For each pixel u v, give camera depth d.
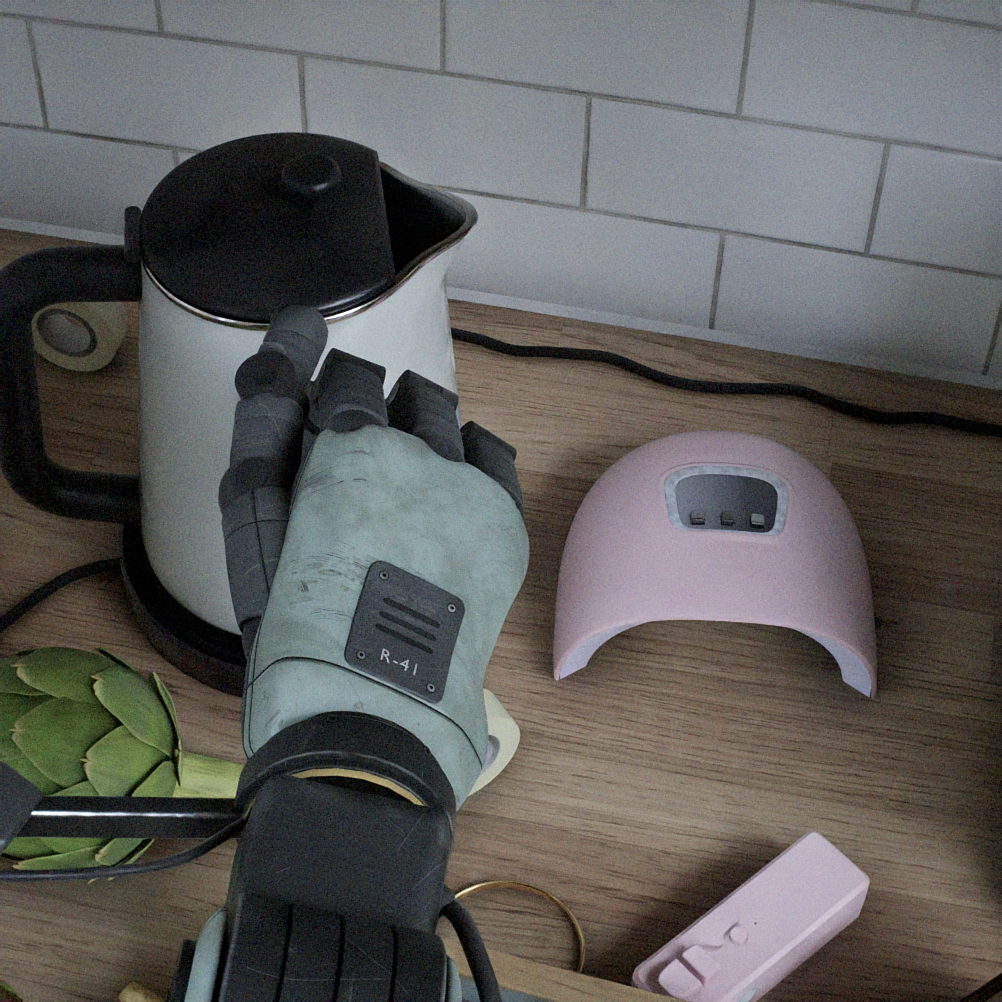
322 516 0.620
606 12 0.943
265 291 0.774
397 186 0.841
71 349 1.046
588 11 0.945
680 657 0.932
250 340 0.780
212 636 0.906
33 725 0.781
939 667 0.930
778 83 0.951
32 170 1.101
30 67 1.046
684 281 1.057
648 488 0.930
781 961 0.798
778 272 1.038
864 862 0.857
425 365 0.833
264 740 0.588
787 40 0.932
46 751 0.778
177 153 1.069
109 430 1.026
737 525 0.908
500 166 1.027
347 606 0.604
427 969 0.502
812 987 0.815
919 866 0.856
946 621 0.949
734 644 0.938
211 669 0.903
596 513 0.941
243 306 0.771
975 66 0.918
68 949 0.820
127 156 1.078
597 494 0.952
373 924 0.518
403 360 0.815
